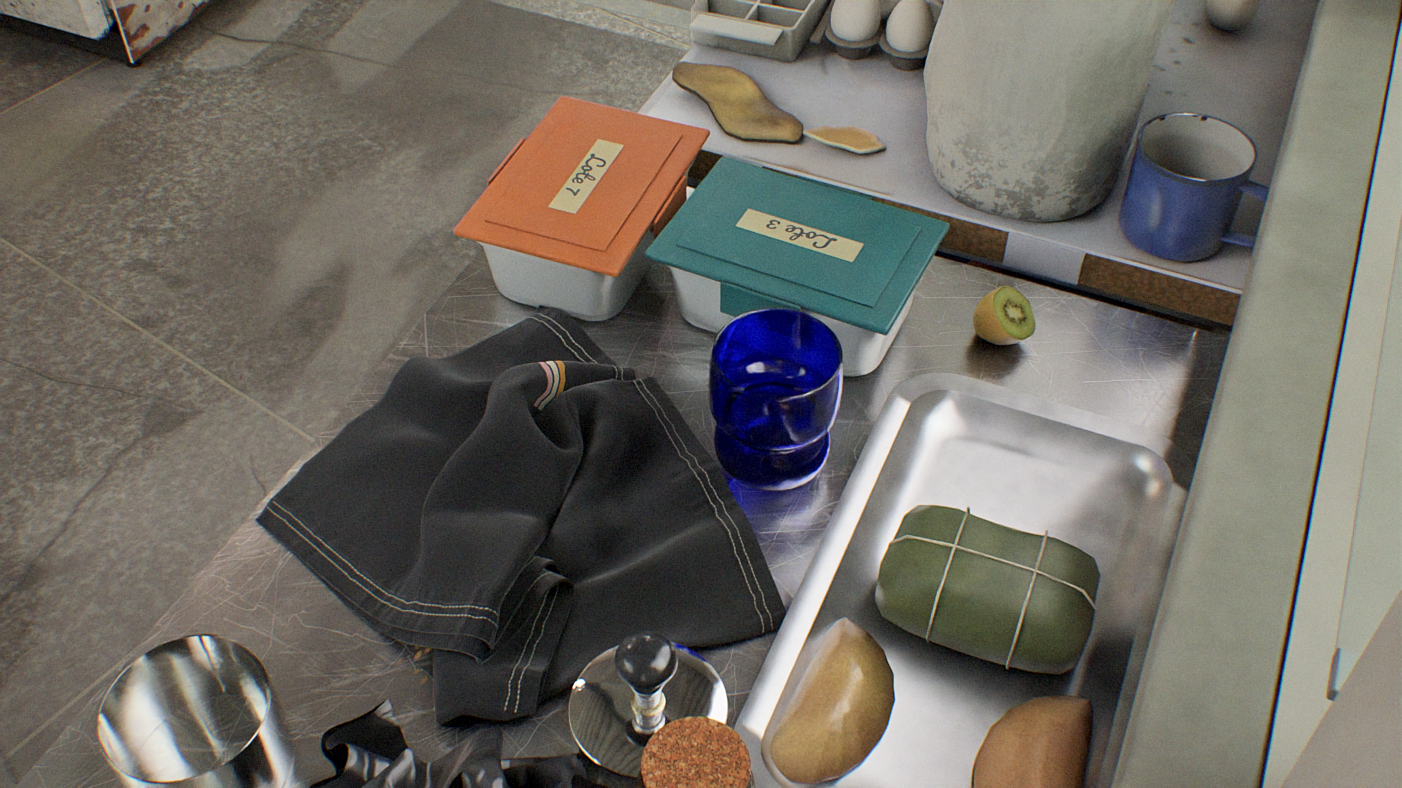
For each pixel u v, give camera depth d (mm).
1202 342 1026
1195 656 576
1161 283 1058
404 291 2351
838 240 992
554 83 2788
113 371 2216
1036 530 898
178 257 2411
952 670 824
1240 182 1009
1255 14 1261
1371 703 407
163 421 2141
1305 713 558
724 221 1007
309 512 906
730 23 1228
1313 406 676
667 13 2975
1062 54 976
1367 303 728
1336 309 725
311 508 908
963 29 1024
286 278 2373
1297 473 646
